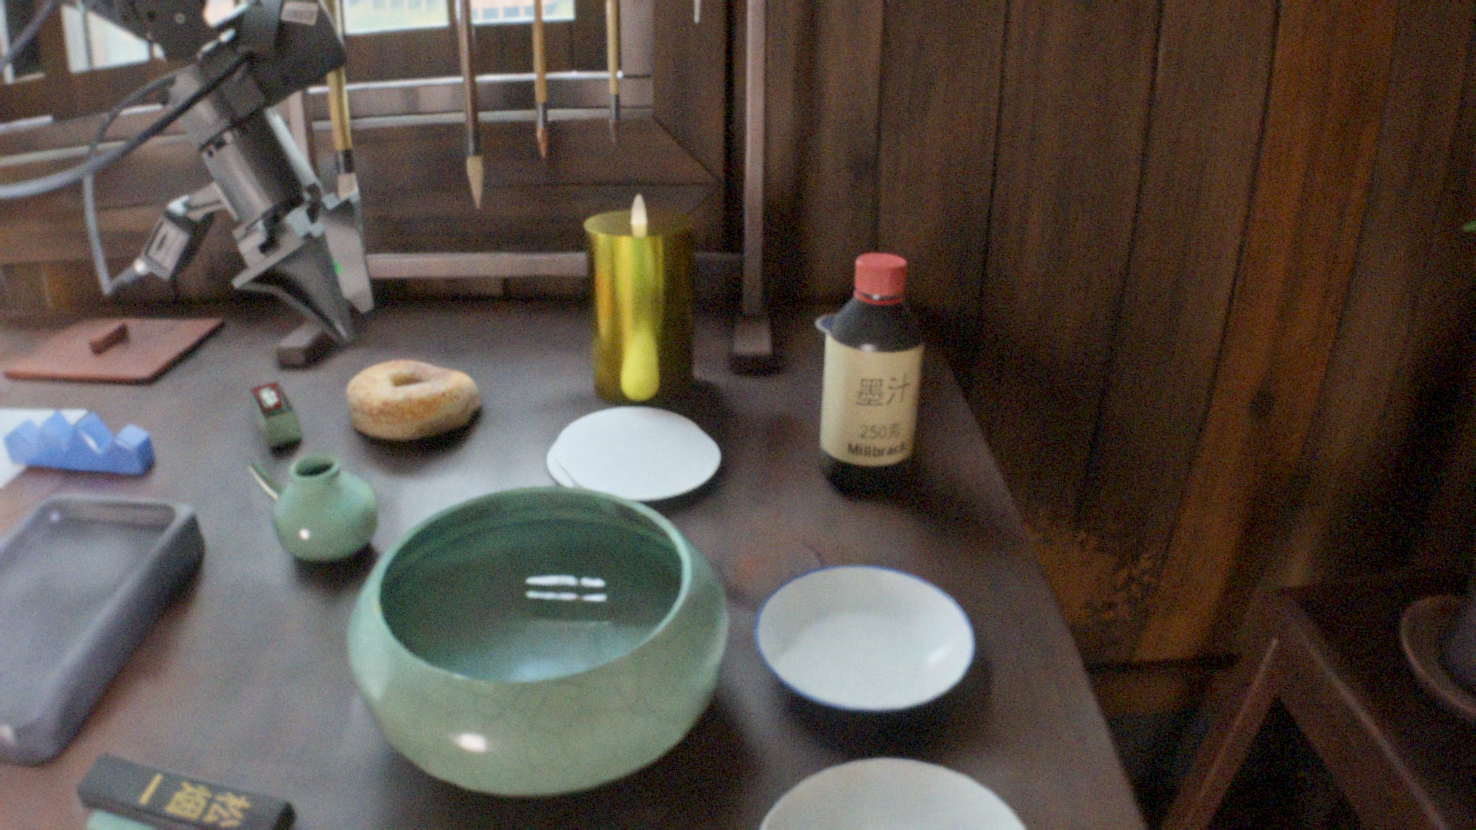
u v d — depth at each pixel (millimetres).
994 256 827
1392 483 925
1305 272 815
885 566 462
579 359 703
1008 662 392
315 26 496
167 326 756
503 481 537
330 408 623
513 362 697
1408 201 772
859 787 313
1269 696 687
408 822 308
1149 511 950
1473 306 818
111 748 321
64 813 285
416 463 554
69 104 815
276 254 481
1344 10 693
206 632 397
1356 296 823
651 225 596
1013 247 822
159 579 404
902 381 497
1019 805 317
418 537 378
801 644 400
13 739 293
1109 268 826
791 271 841
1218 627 1025
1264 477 925
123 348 709
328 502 439
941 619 401
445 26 787
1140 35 726
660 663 309
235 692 362
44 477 521
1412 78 715
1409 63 709
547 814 316
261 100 490
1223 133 760
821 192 807
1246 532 959
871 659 391
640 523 408
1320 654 592
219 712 350
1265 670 670
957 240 821
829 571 428
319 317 529
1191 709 1062
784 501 520
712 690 336
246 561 453
